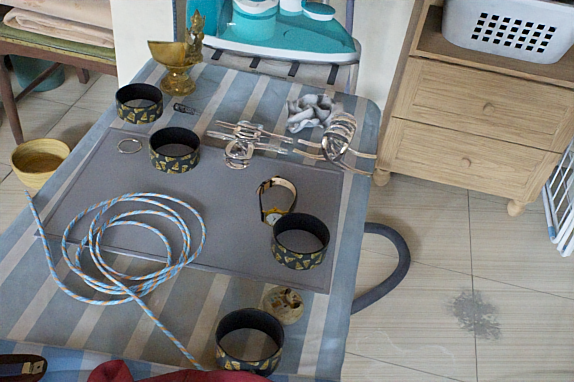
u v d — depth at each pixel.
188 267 0.574
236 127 0.707
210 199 0.647
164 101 0.785
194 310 0.536
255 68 0.902
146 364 0.489
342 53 0.924
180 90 0.797
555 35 1.652
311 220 0.614
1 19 2.149
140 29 1.296
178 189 0.653
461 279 1.802
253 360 0.505
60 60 1.727
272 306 0.538
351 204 0.674
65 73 2.395
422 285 1.764
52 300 0.526
